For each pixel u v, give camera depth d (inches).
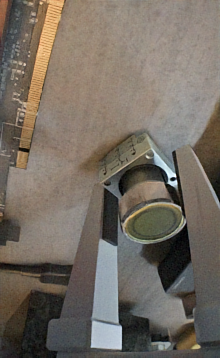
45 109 4.38
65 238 6.85
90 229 4.55
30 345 7.21
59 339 3.48
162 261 7.94
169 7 3.47
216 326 2.43
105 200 4.80
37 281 8.31
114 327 3.72
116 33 3.67
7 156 4.78
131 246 7.40
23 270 7.32
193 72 4.18
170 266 7.39
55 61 3.86
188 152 4.16
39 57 3.69
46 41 3.55
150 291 9.66
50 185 5.55
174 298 10.44
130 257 7.80
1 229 5.87
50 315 8.26
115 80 4.17
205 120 4.84
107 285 4.03
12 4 3.16
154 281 9.10
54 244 6.98
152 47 3.86
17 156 4.80
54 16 3.34
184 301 10.22
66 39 3.66
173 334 14.40
